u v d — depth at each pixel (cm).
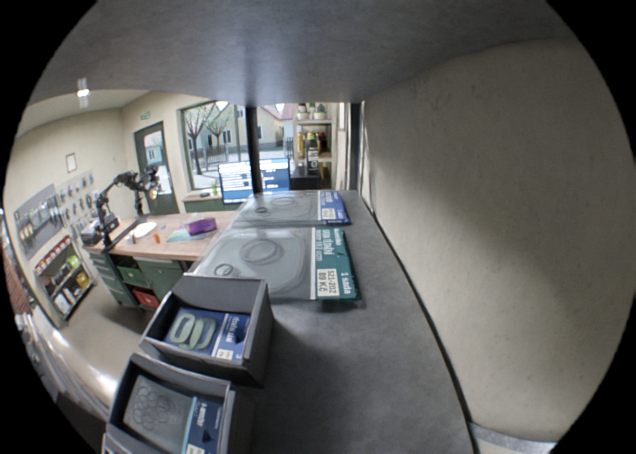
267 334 20.6
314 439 10.9
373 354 19.7
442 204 23.2
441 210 23.5
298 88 36.5
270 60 18.4
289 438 10.9
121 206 246.8
